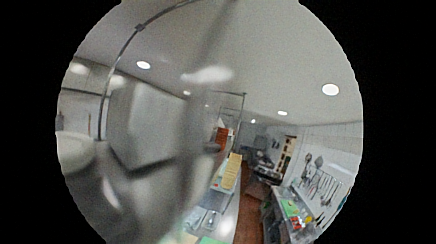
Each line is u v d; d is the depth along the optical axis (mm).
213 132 1490
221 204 1113
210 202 1127
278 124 3137
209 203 1102
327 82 253
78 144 94
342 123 371
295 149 1870
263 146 4614
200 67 78
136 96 208
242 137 6233
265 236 692
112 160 235
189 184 81
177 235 86
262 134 5815
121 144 225
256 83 879
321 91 391
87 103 819
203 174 219
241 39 380
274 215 1235
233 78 933
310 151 1231
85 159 98
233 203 1155
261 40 330
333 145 563
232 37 383
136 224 79
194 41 474
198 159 82
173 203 86
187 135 77
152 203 164
